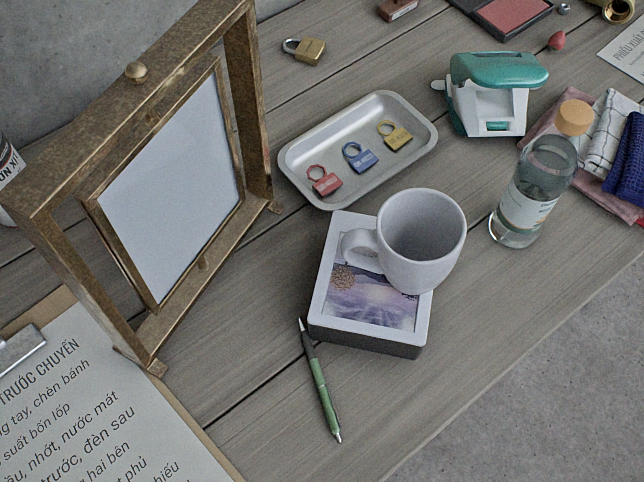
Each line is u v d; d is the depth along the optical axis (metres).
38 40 0.712
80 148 0.399
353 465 0.597
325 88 0.845
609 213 0.743
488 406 1.436
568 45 0.888
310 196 0.725
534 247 0.719
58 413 0.617
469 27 0.907
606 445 1.391
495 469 1.365
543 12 0.900
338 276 0.645
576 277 0.699
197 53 0.453
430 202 0.587
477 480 1.354
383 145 0.794
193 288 0.669
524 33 0.900
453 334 0.665
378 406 0.626
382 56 0.876
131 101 0.421
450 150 0.791
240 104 0.599
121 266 0.530
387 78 0.855
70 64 0.763
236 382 0.638
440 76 0.857
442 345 0.658
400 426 0.616
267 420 0.619
